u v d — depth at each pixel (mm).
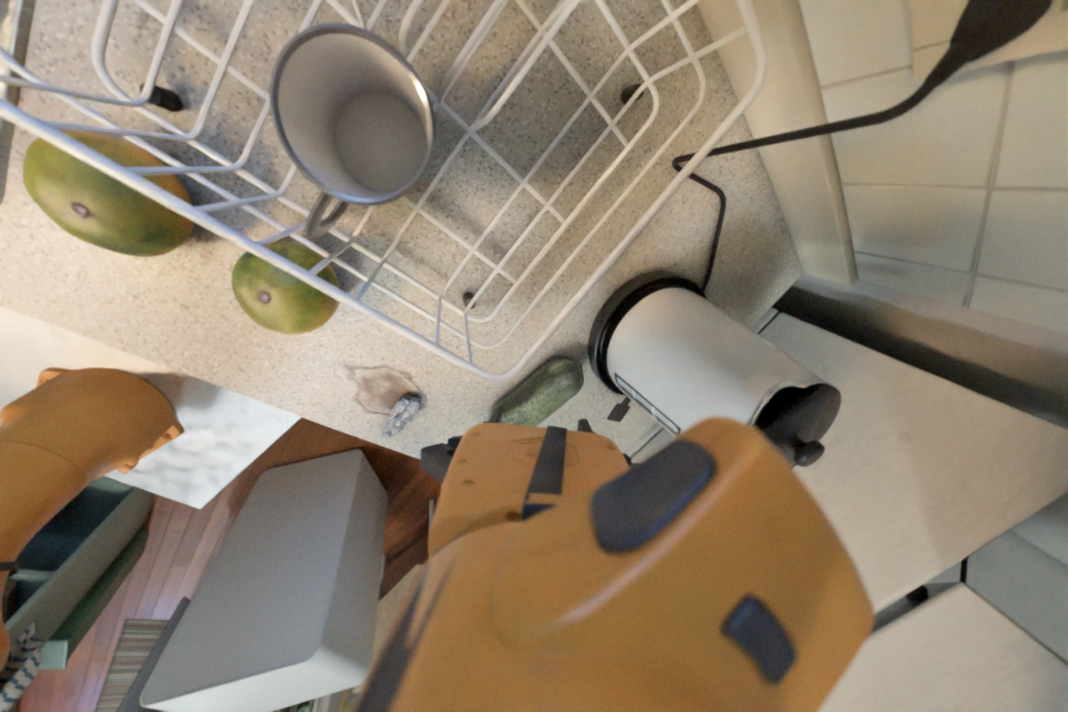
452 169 256
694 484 56
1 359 347
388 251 256
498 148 257
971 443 270
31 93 161
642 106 267
